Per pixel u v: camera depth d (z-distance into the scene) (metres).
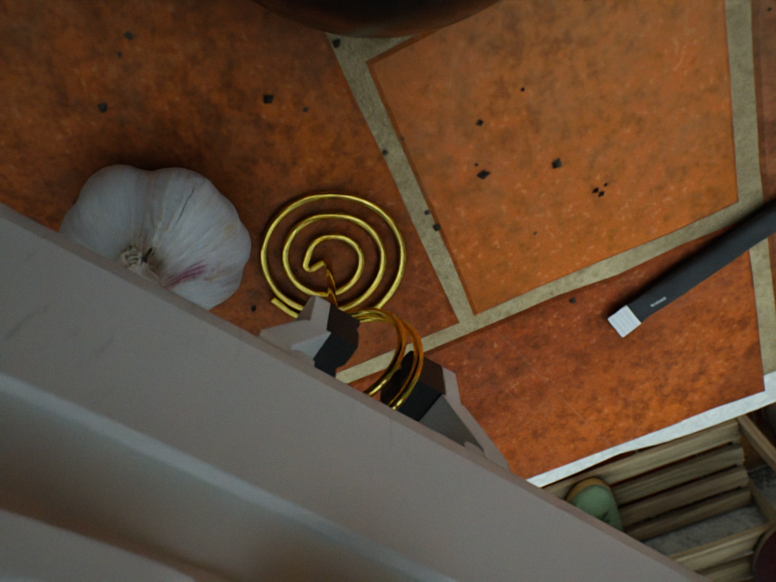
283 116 0.198
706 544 1.005
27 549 0.059
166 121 0.195
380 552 0.099
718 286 0.256
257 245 0.221
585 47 0.198
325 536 0.097
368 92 0.198
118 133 0.195
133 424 0.090
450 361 0.260
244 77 0.190
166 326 0.110
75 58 0.183
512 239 0.232
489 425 0.282
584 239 0.236
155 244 0.171
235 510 0.091
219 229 0.181
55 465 0.081
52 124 0.191
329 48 0.189
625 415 0.289
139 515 0.082
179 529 0.084
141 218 0.172
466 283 0.240
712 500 1.259
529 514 0.129
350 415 0.120
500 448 0.291
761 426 1.257
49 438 0.084
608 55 0.200
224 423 0.100
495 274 0.239
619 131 0.214
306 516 0.096
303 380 0.120
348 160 0.208
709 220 0.239
